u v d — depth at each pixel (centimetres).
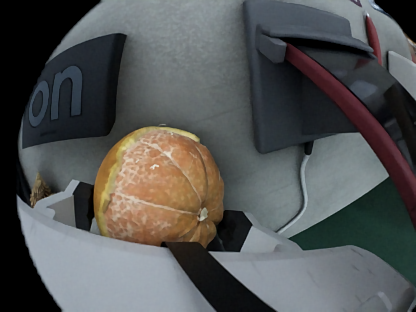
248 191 16.8
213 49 9.7
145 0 6.1
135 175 6.9
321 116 10.9
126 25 6.8
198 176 8.4
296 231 23.6
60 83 5.2
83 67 5.6
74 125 7.0
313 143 16.3
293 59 7.7
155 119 11.0
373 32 10.1
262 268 5.8
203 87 10.9
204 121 12.2
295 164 17.0
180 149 8.2
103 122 7.7
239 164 15.0
